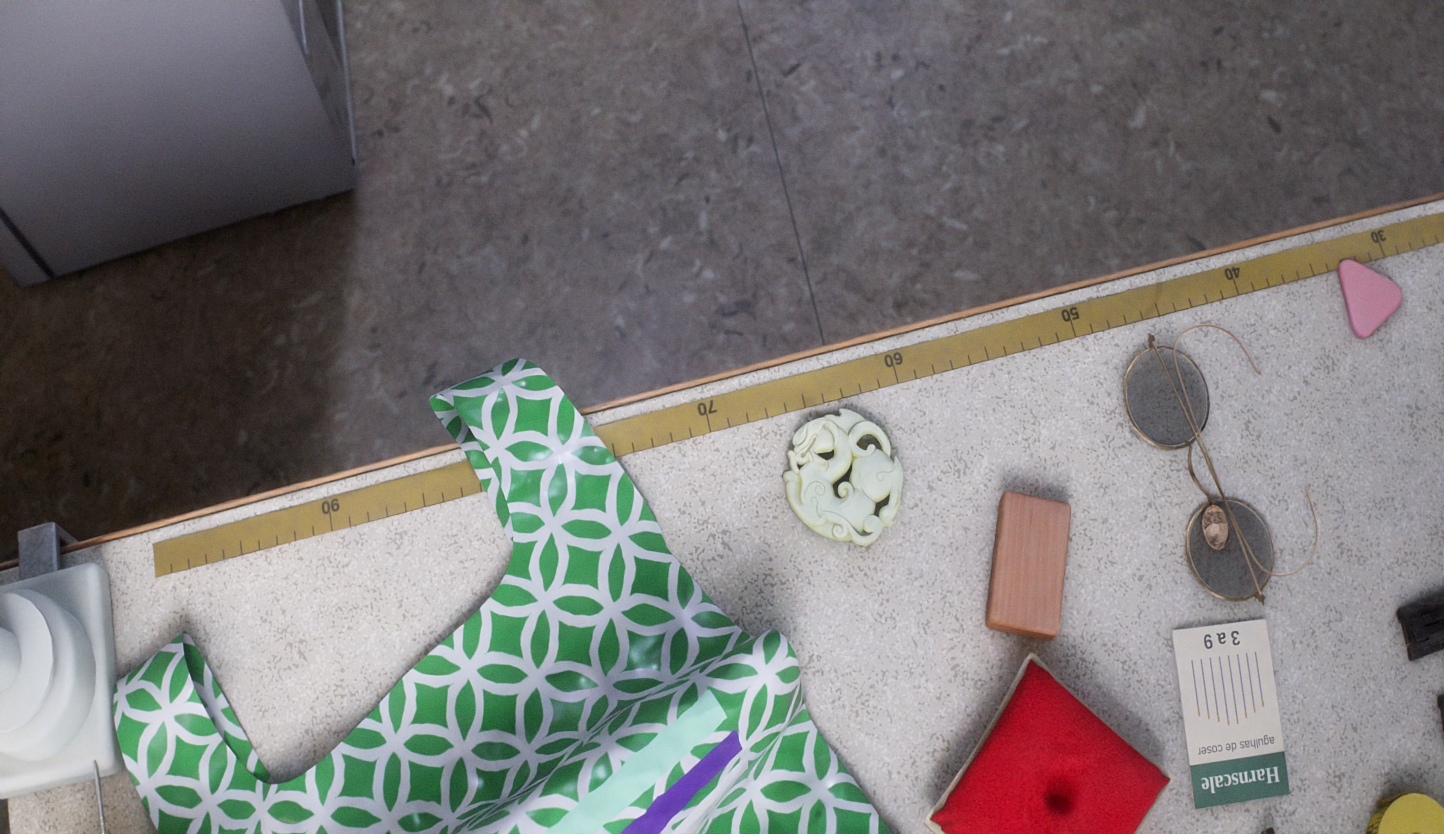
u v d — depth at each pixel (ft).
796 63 5.427
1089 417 2.291
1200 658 2.150
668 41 5.469
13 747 1.985
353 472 2.287
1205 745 2.107
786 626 2.192
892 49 5.442
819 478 2.236
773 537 2.237
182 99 4.485
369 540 2.246
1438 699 2.117
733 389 2.316
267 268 5.195
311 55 4.614
